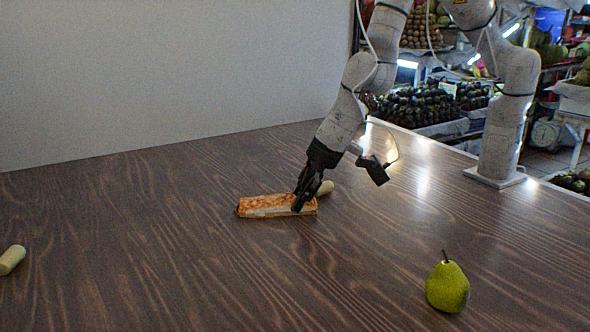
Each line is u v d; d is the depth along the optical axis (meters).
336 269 0.830
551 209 1.056
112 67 1.285
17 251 0.829
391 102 3.099
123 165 1.280
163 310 0.724
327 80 1.695
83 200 1.078
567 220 1.008
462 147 3.186
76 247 0.890
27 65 1.176
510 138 1.135
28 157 1.248
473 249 0.896
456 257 0.870
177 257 0.861
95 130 1.317
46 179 1.187
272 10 1.486
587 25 5.307
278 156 1.355
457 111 3.058
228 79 1.484
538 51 3.635
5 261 0.797
